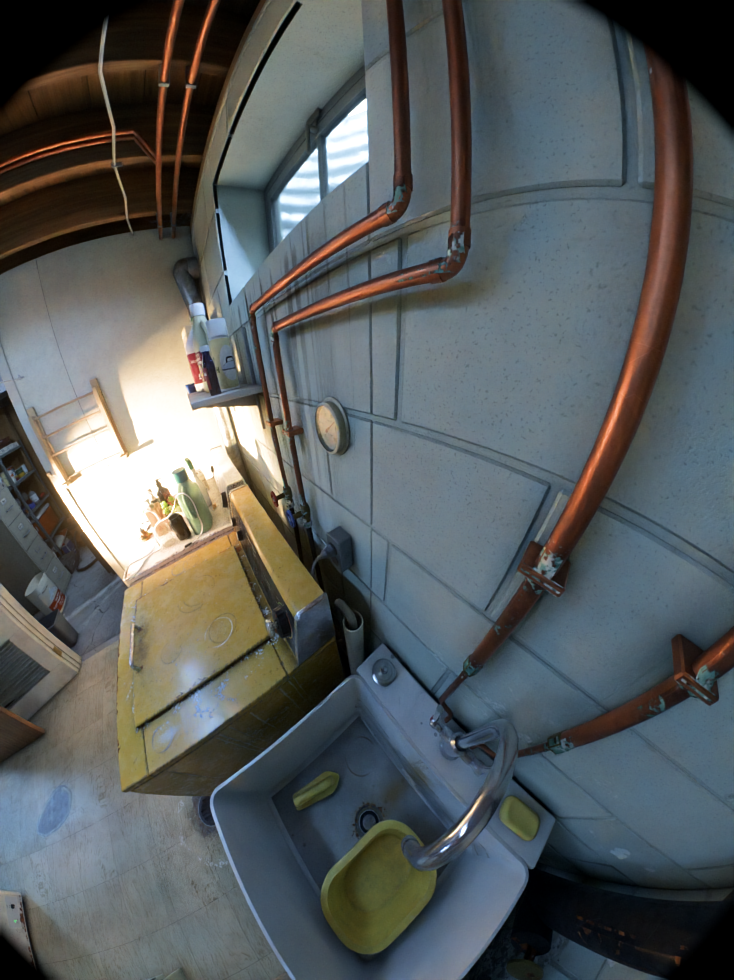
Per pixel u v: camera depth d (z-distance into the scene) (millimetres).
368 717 644
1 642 594
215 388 564
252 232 566
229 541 895
